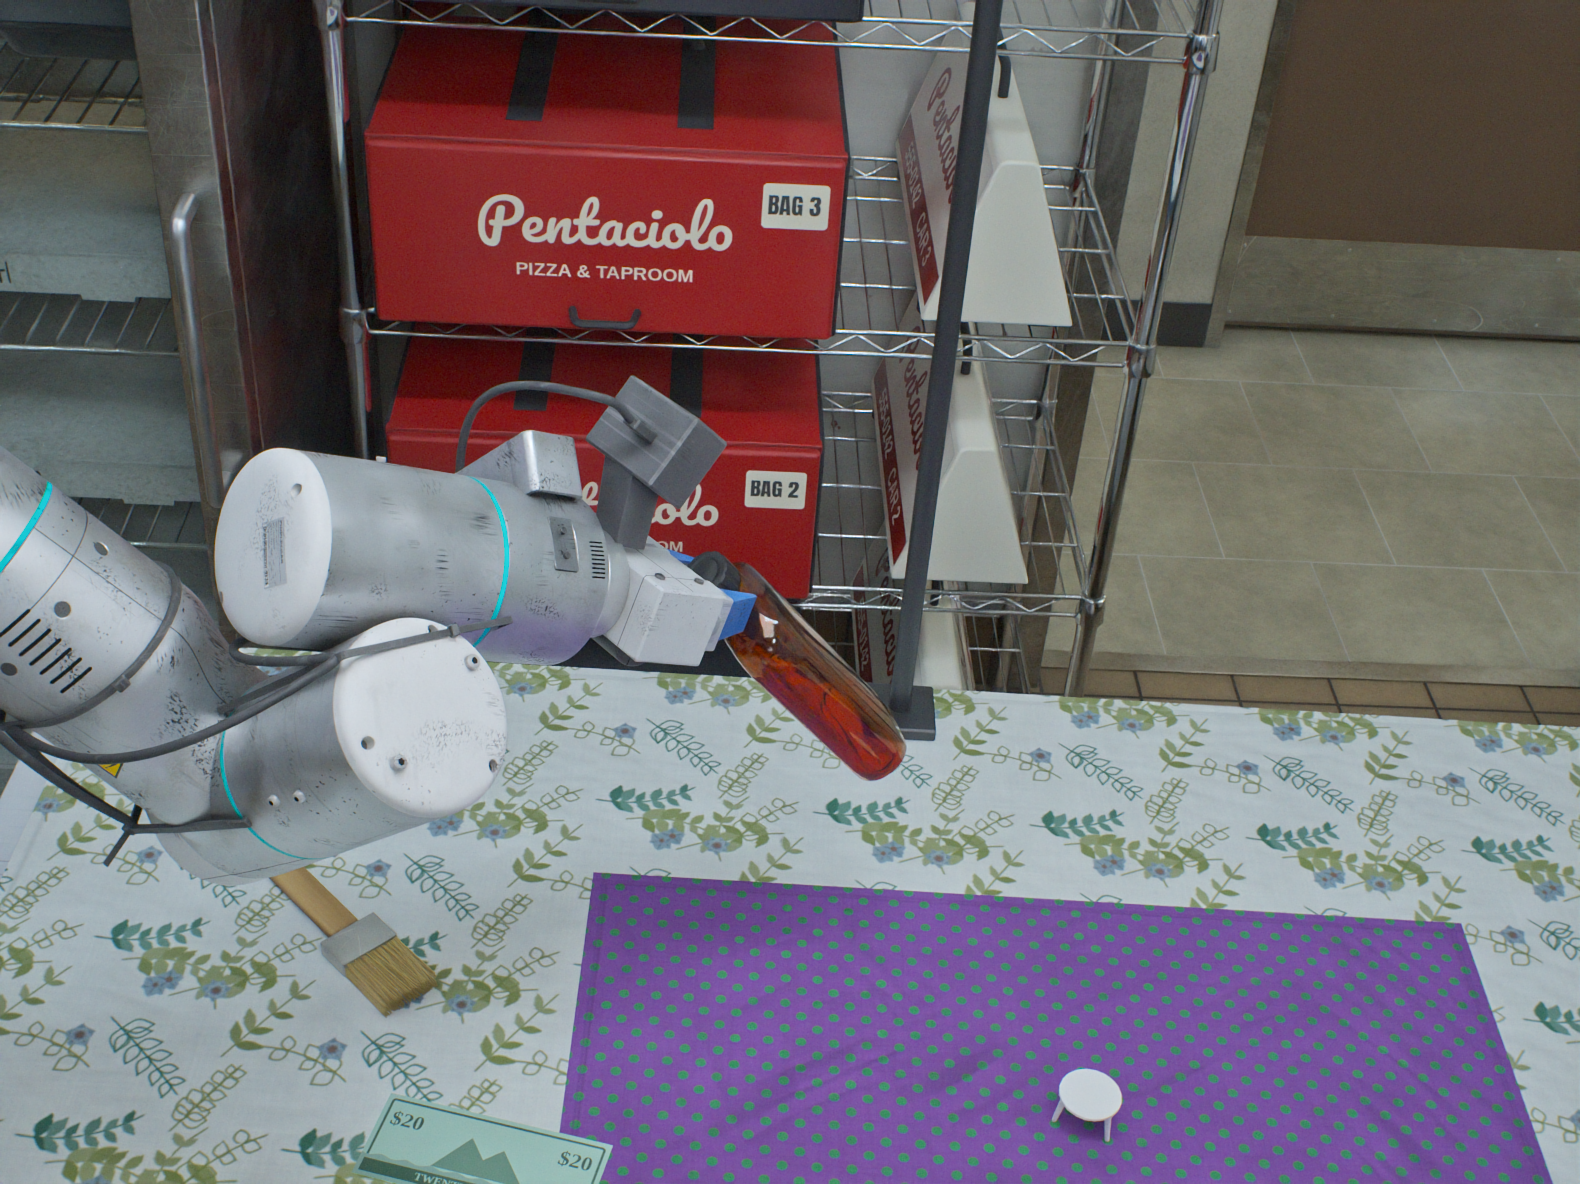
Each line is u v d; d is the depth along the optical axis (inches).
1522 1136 52.22
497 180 78.52
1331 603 129.56
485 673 38.77
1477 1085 53.52
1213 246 150.89
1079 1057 53.53
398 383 89.37
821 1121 51.34
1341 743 64.79
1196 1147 51.34
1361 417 148.89
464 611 39.37
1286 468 142.54
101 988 53.61
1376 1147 51.67
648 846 59.16
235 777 38.96
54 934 55.06
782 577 90.67
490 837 59.09
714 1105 51.56
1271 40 140.81
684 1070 52.43
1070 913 57.85
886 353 85.14
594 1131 50.69
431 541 38.46
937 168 88.63
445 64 83.99
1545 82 146.23
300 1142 49.96
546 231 79.90
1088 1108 50.87
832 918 57.16
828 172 78.43
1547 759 64.72
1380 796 62.80
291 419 83.44
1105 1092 51.31
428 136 78.20
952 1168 50.39
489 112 80.27
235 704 39.03
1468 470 143.70
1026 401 107.46
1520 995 56.30
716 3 74.20
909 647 62.39
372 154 77.80
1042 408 107.18
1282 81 146.02
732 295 81.75
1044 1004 54.98
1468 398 152.08
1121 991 55.53
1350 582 131.58
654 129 79.84
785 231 79.99
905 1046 53.50
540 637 41.15
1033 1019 54.52
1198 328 155.03
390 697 36.91
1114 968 56.21
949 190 85.57
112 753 38.47
